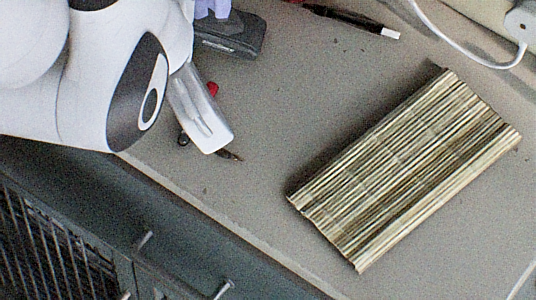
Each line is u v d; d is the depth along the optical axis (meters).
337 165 1.659
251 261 1.653
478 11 1.768
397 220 1.622
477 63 1.749
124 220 1.808
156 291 1.942
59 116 1.350
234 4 1.786
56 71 1.351
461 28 1.775
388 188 1.647
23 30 1.104
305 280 1.624
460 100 1.710
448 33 1.771
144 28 1.373
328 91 1.723
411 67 1.744
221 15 1.696
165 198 1.676
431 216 1.639
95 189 1.793
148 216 1.749
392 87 1.728
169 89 1.513
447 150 1.676
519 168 1.674
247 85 1.725
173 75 1.517
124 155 1.682
